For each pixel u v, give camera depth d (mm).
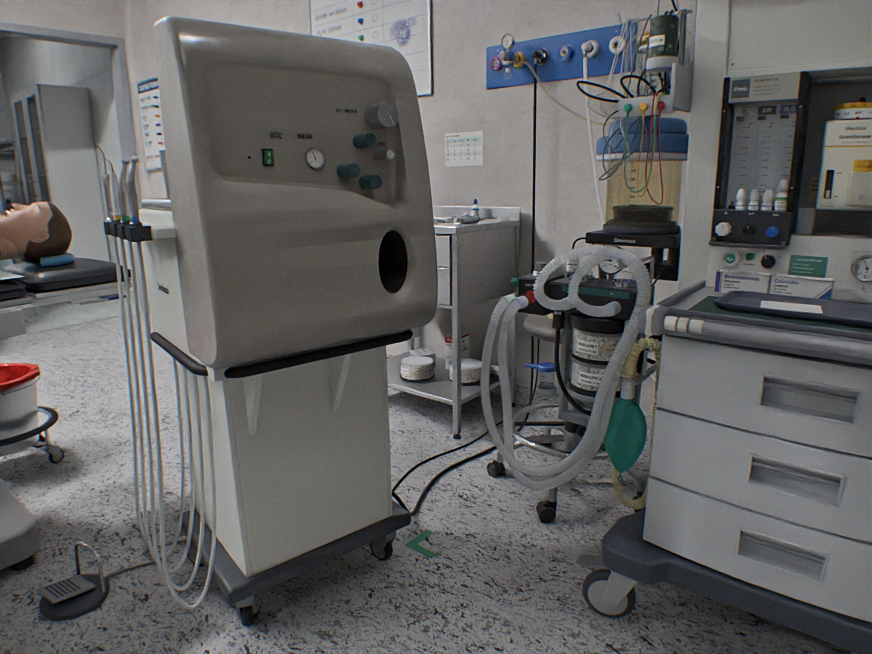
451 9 2468
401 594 1432
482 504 1836
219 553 1337
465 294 2211
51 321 4472
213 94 947
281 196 1005
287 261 1021
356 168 1096
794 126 1196
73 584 1396
